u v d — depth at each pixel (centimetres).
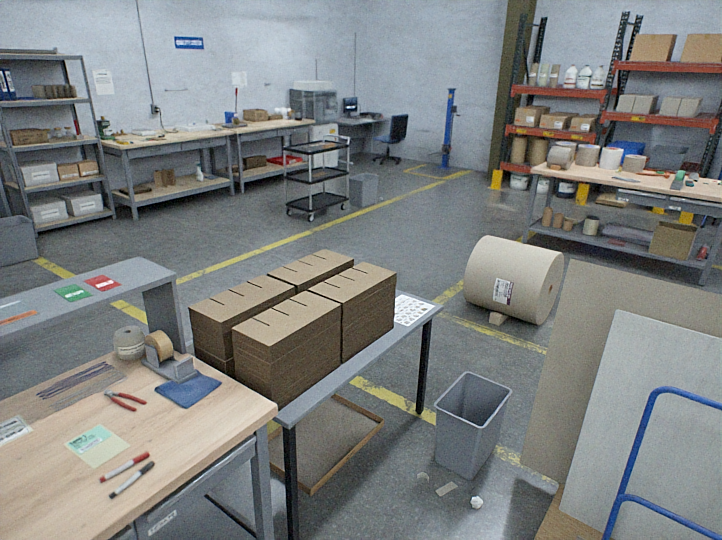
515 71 735.9
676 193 462.3
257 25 749.3
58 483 142.3
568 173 516.8
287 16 789.8
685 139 709.5
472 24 831.2
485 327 396.0
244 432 164.0
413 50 907.9
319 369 204.3
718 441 190.1
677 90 697.1
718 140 683.4
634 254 548.6
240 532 203.2
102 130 593.8
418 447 275.4
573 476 226.6
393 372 337.7
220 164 762.8
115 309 406.0
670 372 194.5
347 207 679.0
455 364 348.4
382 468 261.1
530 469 263.8
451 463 258.3
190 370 184.5
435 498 245.0
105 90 601.6
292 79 833.1
